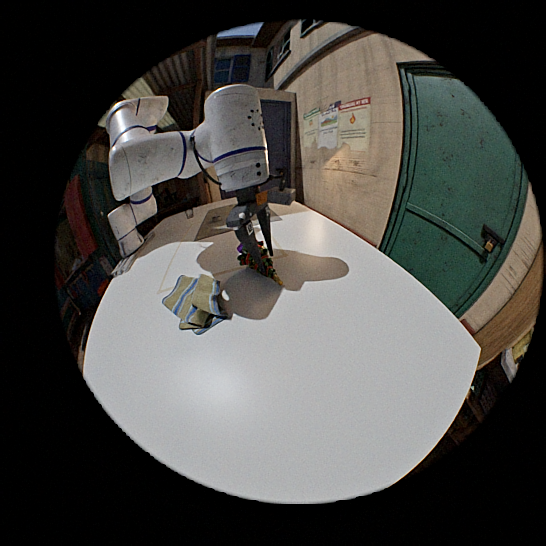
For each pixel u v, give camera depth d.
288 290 0.318
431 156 0.372
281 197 0.212
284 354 0.201
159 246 0.501
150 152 0.075
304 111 0.980
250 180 0.184
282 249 0.455
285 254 0.432
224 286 0.320
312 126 1.017
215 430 0.070
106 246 0.567
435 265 0.586
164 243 0.523
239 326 0.239
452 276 0.478
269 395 0.142
